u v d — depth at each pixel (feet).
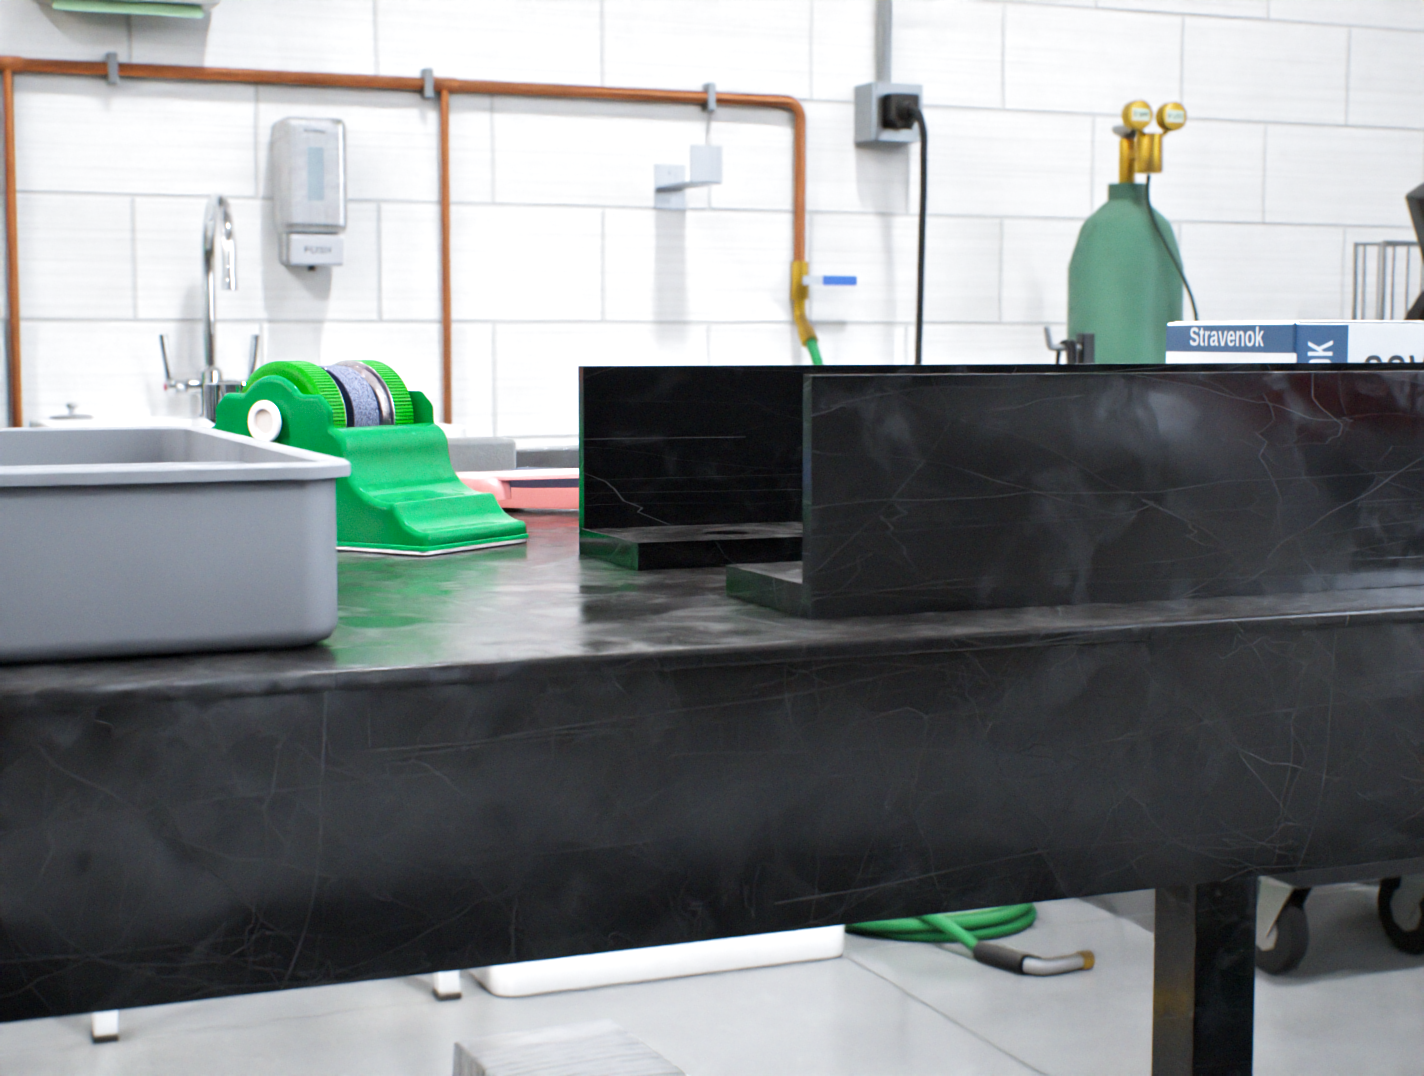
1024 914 11.874
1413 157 14.775
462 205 12.189
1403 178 14.756
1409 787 2.239
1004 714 2.040
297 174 11.507
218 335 11.717
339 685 1.773
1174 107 12.588
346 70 11.871
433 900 1.834
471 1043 9.041
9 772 1.689
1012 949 11.223
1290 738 2.174
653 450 2.719
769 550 2.584
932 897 2.025
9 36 11.174
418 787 1.820
